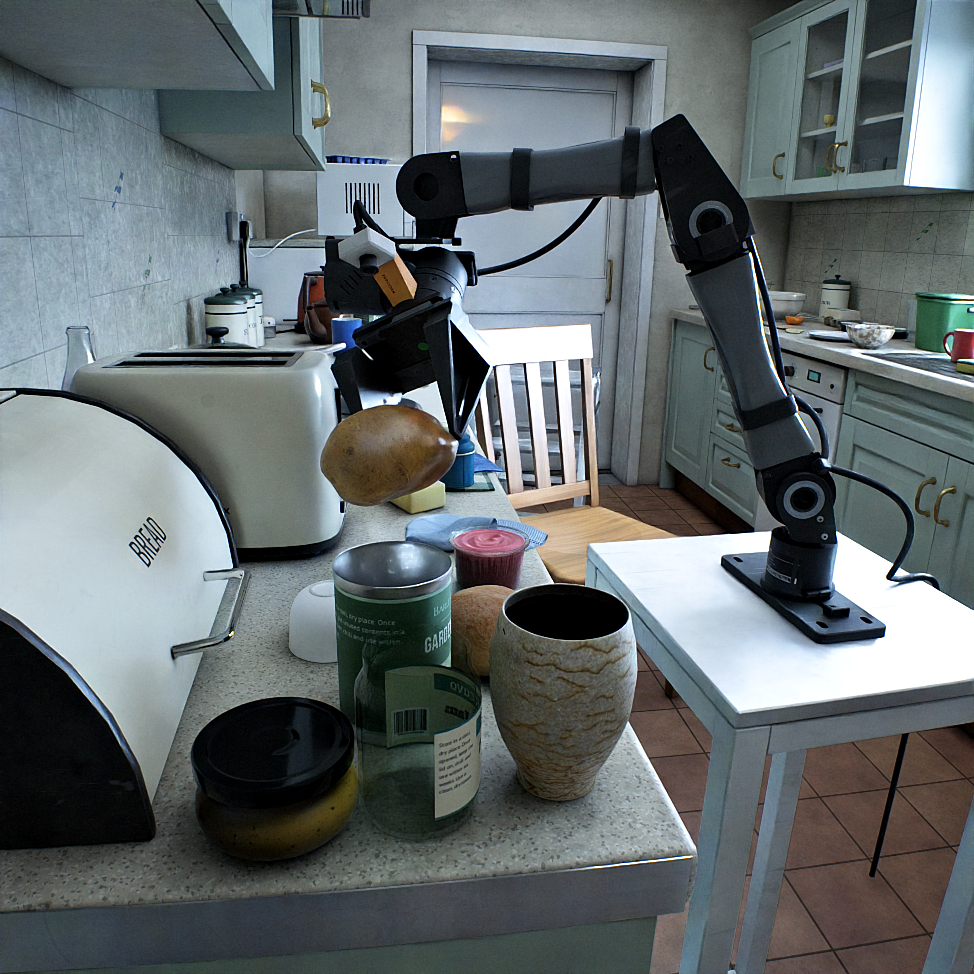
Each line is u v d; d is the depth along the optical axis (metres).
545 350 2.220
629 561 0.872
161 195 1.667
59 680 0.372
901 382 2.126
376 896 0.385
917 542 2.126
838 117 2.861
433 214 0.710
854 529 2.419
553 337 2.231
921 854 1.611
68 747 0.383
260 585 0.717
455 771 0.407
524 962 0.414
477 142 3.777
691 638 0.704
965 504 1.949
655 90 3.534
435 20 3.328
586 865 0.404
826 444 0.721
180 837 0.411
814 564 0.746
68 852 0.396
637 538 2.093
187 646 0.503
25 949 0.365
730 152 3.679
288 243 2.718
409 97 3.406
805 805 1.764
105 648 0.422
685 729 2.046
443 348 0.637
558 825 0.429
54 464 0.528
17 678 0.368
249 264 2.718
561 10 3.389
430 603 0.475
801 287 3.724
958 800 1.774
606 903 0.408
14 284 0.955
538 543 0.827
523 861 0.403
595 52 3.448
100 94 1.271
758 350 0.701
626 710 0.430
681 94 3.568
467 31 3.360
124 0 0.704
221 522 0.716
